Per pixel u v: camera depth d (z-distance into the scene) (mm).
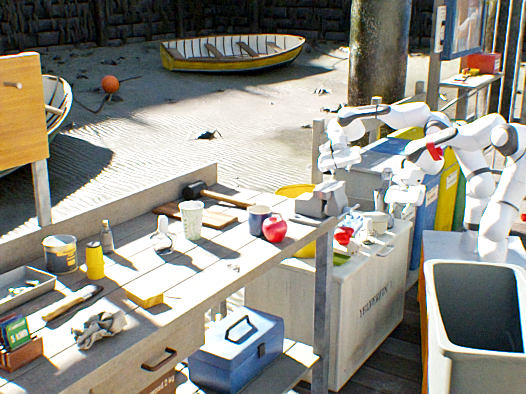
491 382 1507
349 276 2672
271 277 2832
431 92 4782
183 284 1848
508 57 7740
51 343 1554
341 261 2768
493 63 5100
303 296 2767
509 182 2515
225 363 2308
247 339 2418
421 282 3497
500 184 2548
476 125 2629
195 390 2377
